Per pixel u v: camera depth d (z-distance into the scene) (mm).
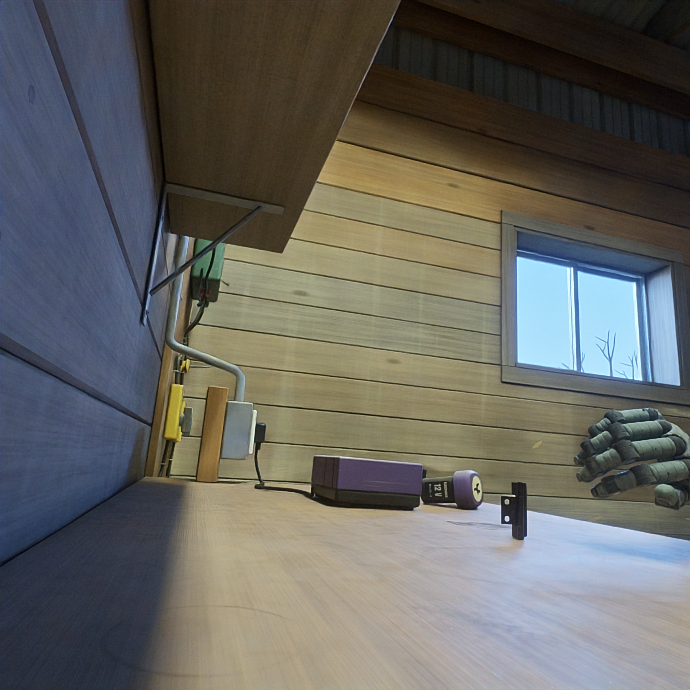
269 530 406
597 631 202
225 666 145
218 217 789
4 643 150
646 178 2763
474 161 2432
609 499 2277
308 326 2017
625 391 2410
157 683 131
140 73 445
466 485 742
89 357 392
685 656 181
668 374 2602
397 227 2231
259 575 255
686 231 2772
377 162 2269
